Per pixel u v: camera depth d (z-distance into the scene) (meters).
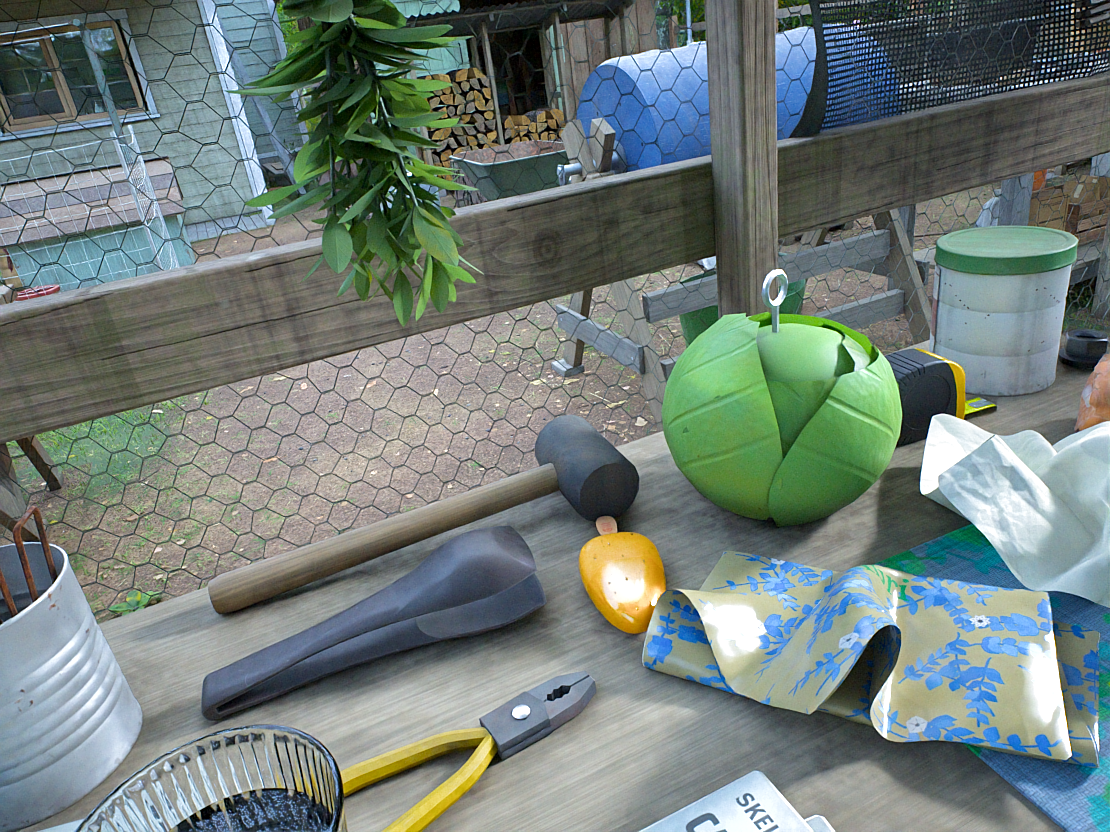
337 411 3.001
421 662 0.483
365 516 2.251
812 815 0.356
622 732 0.413
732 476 0.517
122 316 0.556
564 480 0.590
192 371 0.588
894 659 0.360
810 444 0.491
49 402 0.555
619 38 9.485
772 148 0.675
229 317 0.586
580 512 0.583
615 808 0.373
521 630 0.498
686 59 2.256
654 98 2.155
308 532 2.213
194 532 2.301
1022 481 0.477
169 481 2.639
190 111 7.900
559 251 0.680
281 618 0.543
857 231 4.368
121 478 2.706
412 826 0.368
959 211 4.471
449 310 0.657
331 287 0.610
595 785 0.386
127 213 5.013
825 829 0.336
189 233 7.710
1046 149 0.888
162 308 0.565
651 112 2.154
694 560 0.539
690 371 0.542
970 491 0.476
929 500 0.566
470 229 0.640
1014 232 0.705
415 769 0.410
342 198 0.389
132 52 7.518
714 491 0.542
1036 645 0.402
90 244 5.000
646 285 3.973
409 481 2.408
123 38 10.199
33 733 0.397
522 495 0.599
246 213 8.472
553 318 3.687
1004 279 0.652
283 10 0.351
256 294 0.588
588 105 2.483
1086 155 0.920
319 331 0.617
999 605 0.430
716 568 0.526
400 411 2.918
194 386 0.592
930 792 0.359
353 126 0.375
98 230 4.993
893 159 0.800
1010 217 2.615
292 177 8.828
